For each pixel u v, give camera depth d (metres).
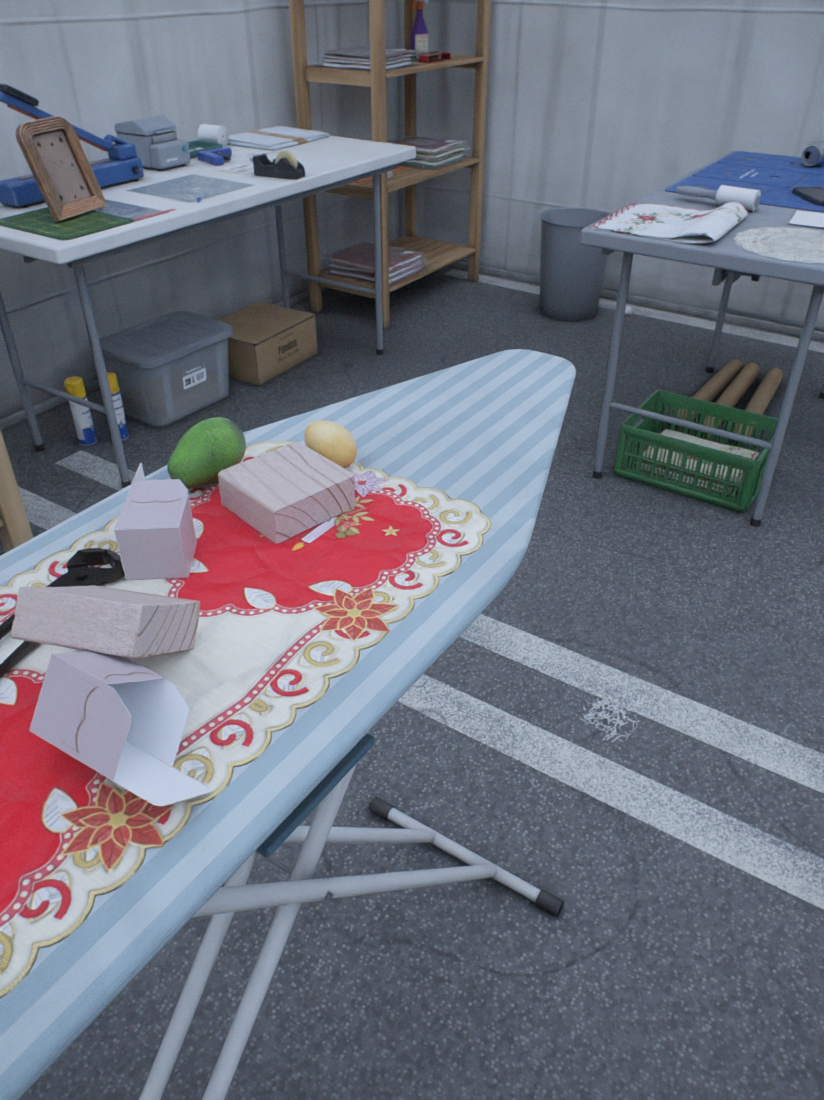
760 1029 1.262
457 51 3.773
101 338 2.832
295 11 3.111
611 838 1.533
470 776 1.648
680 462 2.514
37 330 2.844
